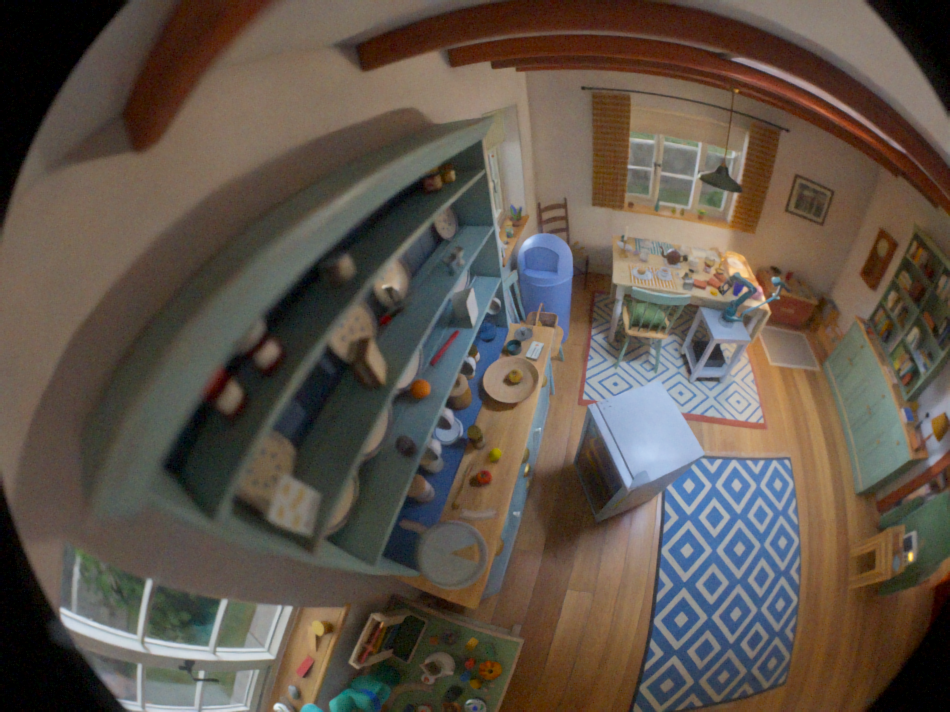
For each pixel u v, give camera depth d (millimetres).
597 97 1992
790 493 1527
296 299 628
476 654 965
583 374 2628
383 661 909
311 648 675
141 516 237
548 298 2423
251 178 432
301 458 658
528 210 2824
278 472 581
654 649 1132
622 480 1209
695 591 1325
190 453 367
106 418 154
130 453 151
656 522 1721
